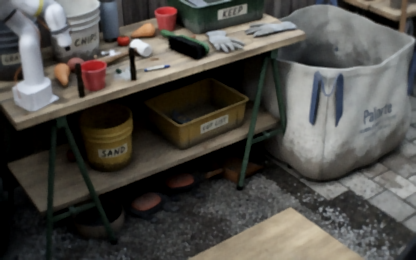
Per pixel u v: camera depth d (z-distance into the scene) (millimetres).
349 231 2964
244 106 3198
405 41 3382
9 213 3134
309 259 2801
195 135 3071
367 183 3304
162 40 2965
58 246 2913
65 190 2792
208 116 3046
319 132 3153
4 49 2540
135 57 2803
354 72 3032
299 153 3264
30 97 2369
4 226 3041
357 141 3216
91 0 2797
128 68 2705
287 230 2982
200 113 3361
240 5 3062
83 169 2642
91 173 2905
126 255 2859
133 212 3102
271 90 3306
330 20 3808
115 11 2903
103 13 2891
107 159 2871
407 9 3783
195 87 3353
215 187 3302
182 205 3171
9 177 3047
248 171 3346
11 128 2941
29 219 3093
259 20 3169
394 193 3221
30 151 3199
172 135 3074
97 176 2884
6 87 2582
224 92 3326
